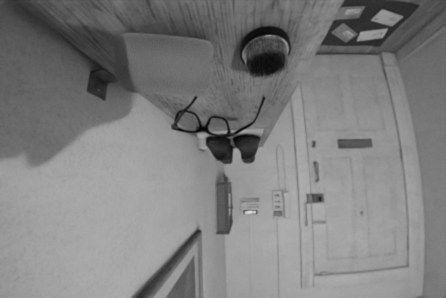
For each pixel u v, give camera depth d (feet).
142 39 0.413
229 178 4.568
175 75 0.460
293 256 4.112
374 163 4.180
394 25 3.390
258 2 0.393
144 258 0.953
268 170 4.475
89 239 0.604
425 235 3.704
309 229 4.109
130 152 0.896
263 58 0.500
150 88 0.497
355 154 4.259
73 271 0.515
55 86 0.491
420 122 3.896
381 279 3.690
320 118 4.516
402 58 4.161
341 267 3.929
